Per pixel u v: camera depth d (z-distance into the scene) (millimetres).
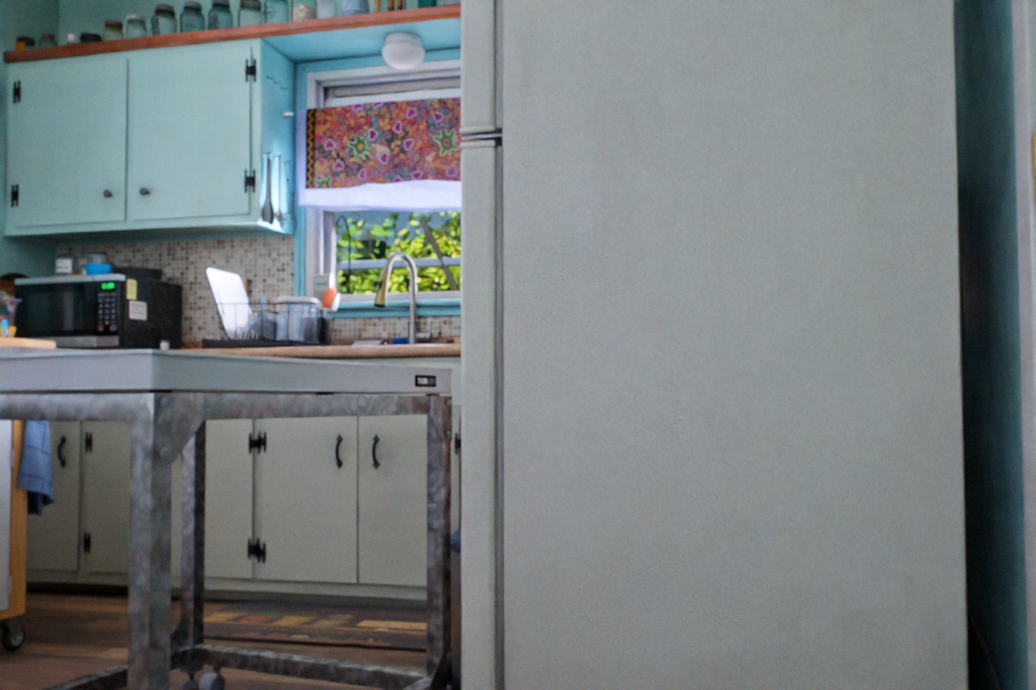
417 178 3881
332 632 2978
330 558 3372
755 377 1494
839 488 1459
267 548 3429
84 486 3629
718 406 1506
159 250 4280
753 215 1504
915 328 1443
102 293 3836
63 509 3631
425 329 3975
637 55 1557
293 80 4138
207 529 3487
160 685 1365
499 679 1579
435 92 4049
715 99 1525
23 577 2808
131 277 3885
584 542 1547
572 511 1553
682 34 1541
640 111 1552
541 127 1590
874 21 1473
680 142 1535
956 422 1424
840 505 1458
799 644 1464
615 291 1550
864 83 1473
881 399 1450
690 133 1532
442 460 2134
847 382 1462
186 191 3903
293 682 2481
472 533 1591
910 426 1439
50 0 4403
